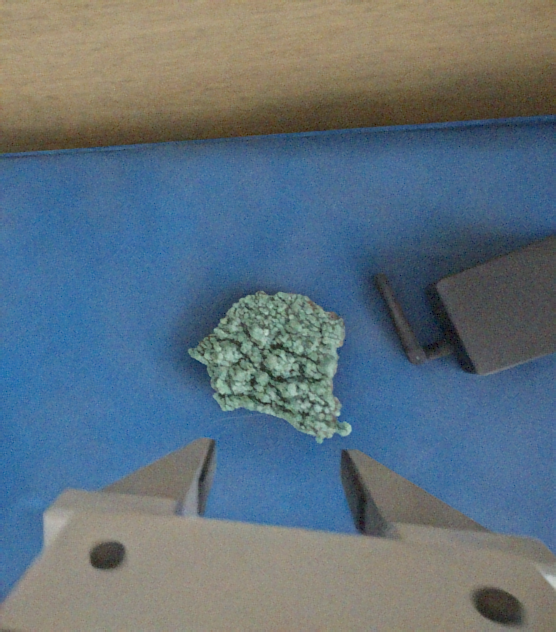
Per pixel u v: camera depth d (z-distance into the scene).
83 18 0.334
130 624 0.064
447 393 0.293
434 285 0.274
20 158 0.406
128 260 0.361
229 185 0.342
